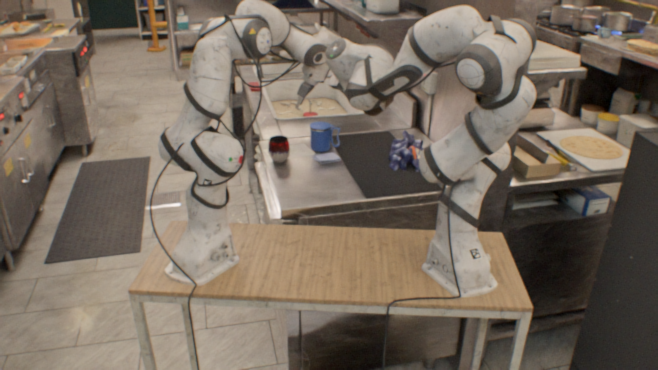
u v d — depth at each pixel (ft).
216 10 21.357
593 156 6.966
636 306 5.852
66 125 13.837
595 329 6.699
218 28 4.745
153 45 25.730
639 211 5.773
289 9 11.292
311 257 5.240
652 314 5.575
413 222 6.264
